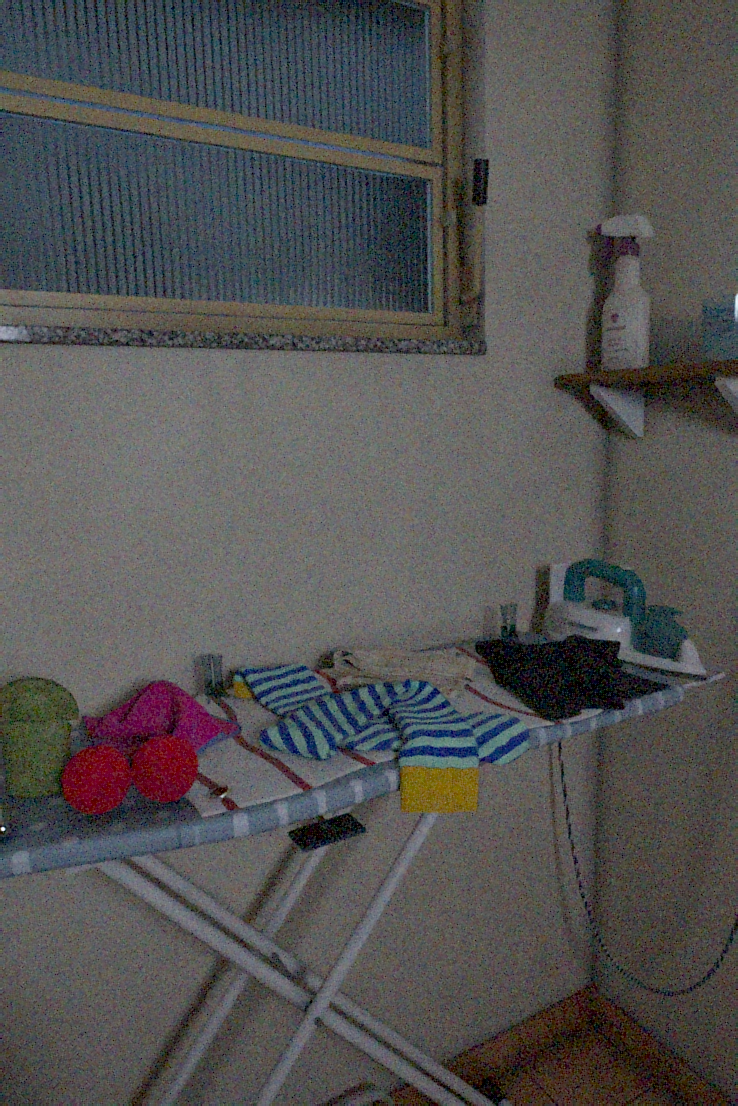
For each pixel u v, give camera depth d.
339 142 1.083
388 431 1.111
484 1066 1.383
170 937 1.045
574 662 0.961
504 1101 1.325
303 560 1.070
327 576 1.093
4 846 0.635
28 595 0.895
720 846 1.220
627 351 1.161
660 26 1.157
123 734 0.805
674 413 1.209
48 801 0.709
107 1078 1.027
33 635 0.903
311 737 0.776
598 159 1.241
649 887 1.359
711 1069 1.283
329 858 1.160
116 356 0.908
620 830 1.406
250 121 1.016
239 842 1.079
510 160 1.155
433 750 0.771
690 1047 1.317
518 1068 1.420
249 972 0.820
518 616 1.288
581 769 1.419
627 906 1.411
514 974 1.403
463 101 1.161
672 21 1.138
